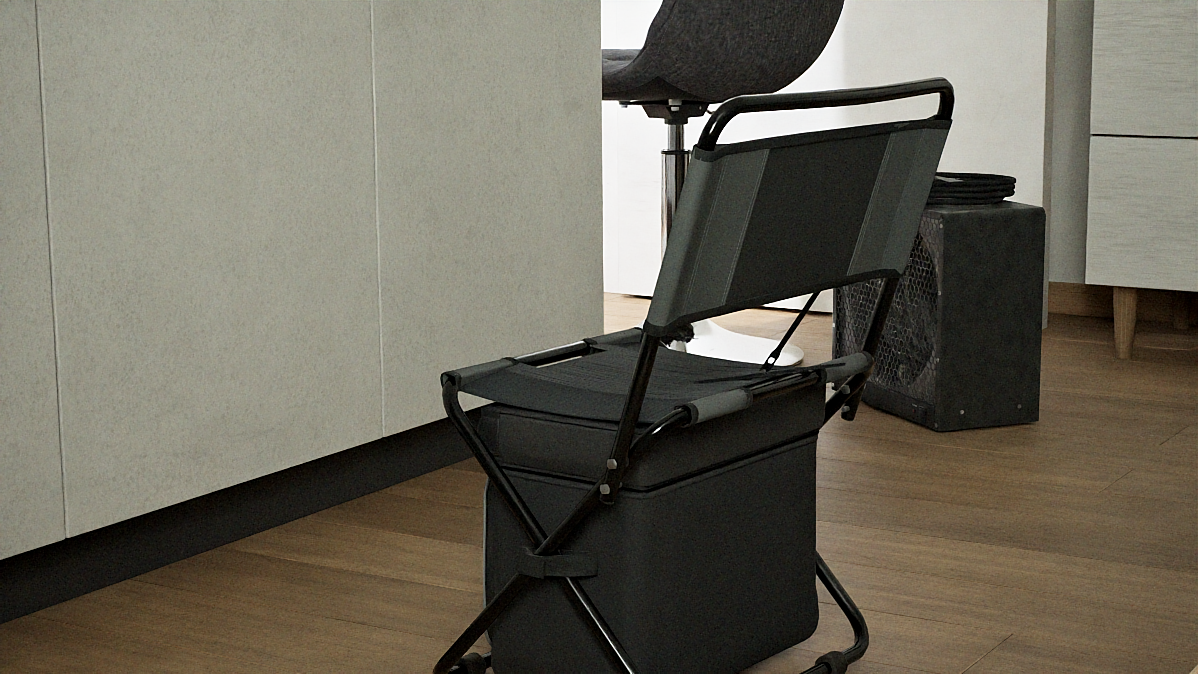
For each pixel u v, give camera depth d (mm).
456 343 2509
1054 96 3686
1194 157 3141
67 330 1955
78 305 1965
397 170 2378
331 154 2273
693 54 3027
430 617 2003
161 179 2047
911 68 3569
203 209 2103
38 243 1915
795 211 1650
